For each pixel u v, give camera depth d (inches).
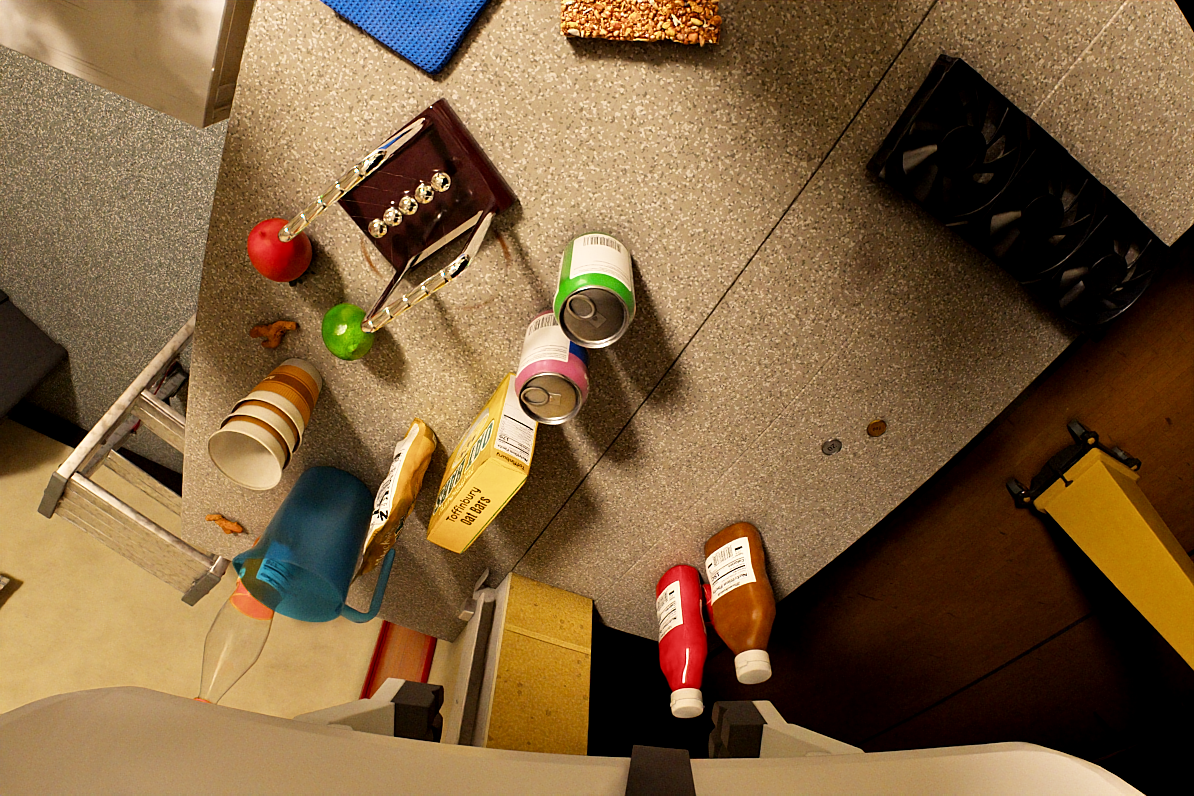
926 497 77.92
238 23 17.99
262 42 16.96
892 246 20.19
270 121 18.58
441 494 24.33
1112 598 94.11
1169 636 51.29
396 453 25.47
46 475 71.12
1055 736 137.55
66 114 50.92
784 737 4.62
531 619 31.07
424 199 18.28
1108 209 17.31
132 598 66.75
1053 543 83.98
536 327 21.37
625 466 27.39
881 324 22.17
